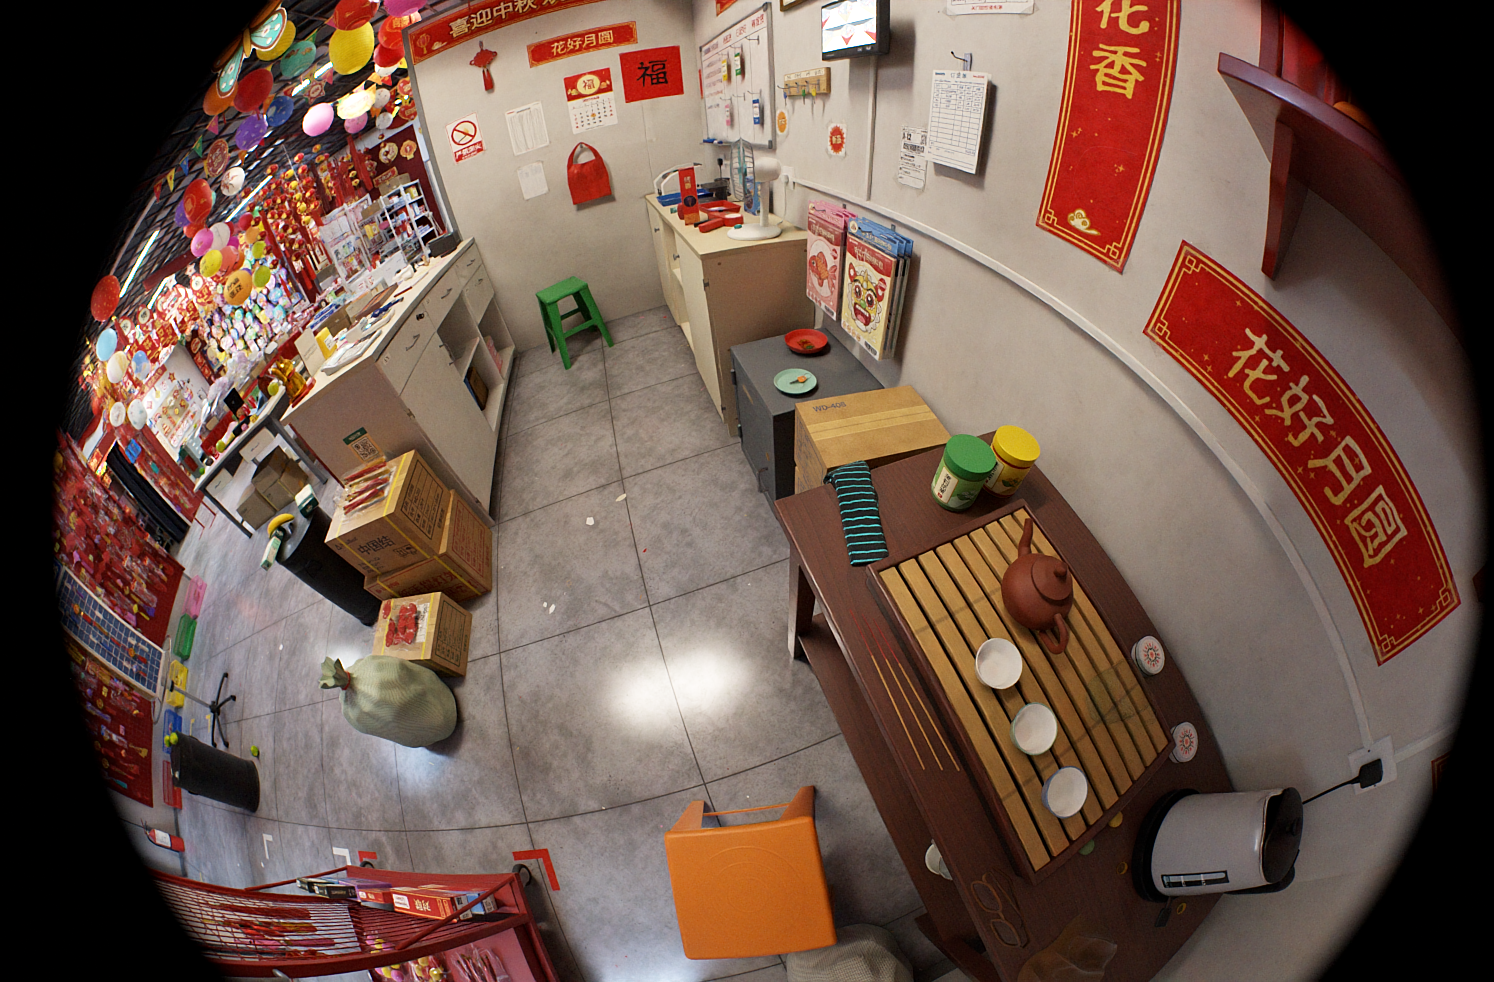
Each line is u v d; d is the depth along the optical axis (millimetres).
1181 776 321
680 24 1075
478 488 1418
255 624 1121
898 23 398
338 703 987
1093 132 280
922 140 582
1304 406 177
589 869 807
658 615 1290
